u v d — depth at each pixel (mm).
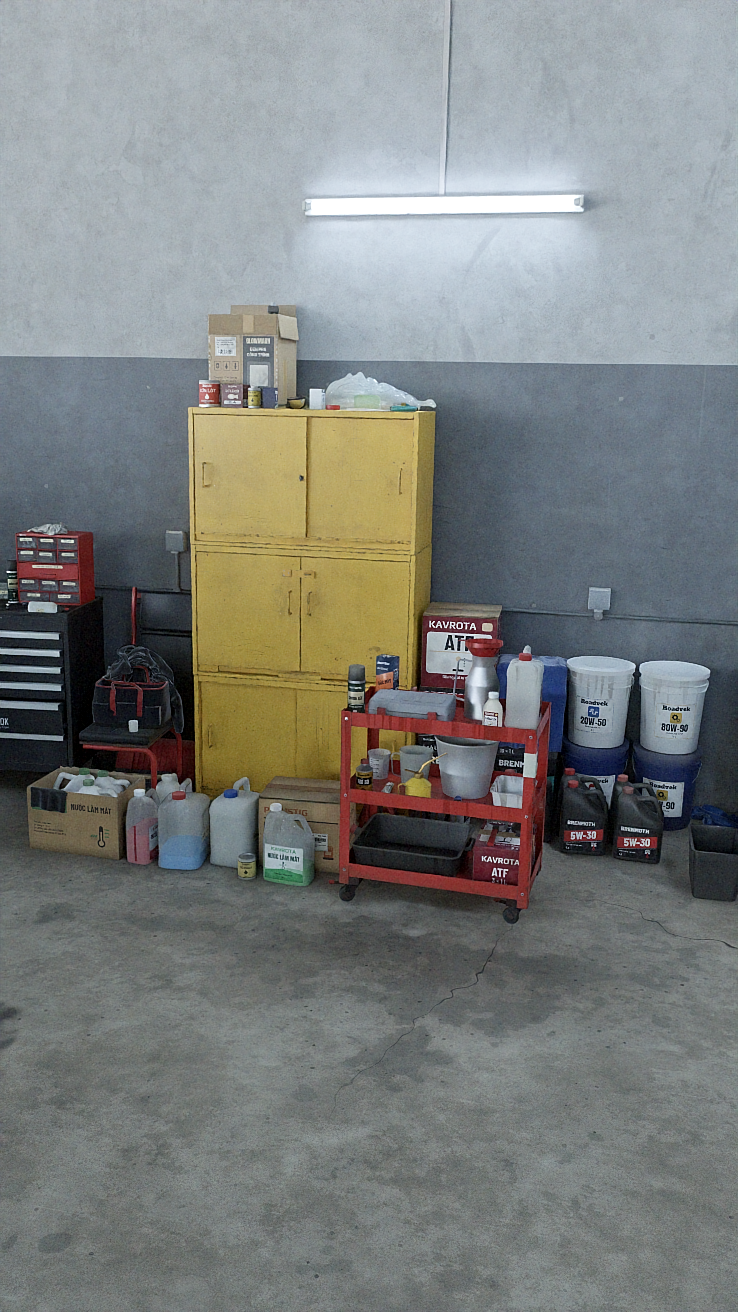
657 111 4629
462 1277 2405
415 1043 3277
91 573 5262
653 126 4644
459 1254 2469
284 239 5061
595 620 5134
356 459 4759
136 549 5537
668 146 4648
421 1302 2336
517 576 5167
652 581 5043
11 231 5322
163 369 5311
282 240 5064
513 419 5018
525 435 5022
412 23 4754
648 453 4927
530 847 3912
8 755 5089
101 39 5042
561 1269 2433
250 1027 3342
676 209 4693
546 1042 3296
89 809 4506
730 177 4624
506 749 4993
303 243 5047
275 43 4888
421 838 4401
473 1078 3113
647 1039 3322
